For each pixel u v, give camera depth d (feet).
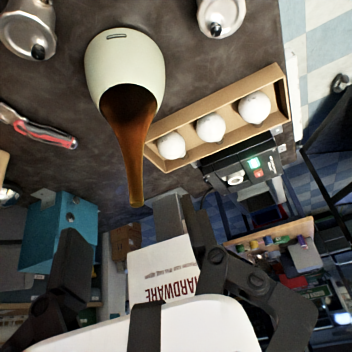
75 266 0.467
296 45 4.505
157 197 2.479
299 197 11.092
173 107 1.529
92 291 7.901
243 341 0.274
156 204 2.502
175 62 1.272
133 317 0.308
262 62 1.366
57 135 1.476
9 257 4.718
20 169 1.767
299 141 6.743
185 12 1.078
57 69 1.192
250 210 8.017
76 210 2.137
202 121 1.501
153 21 1.085
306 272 7.379
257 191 6.855
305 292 14.149
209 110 1.441
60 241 0.475
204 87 1.441
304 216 5.464
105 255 8.890
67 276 0.432
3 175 1.514
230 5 0.907
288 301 0.353
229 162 1.859
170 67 1.291
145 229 11.047
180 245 2.083
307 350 13.189
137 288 2.089
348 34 4.505
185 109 1.533
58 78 1.232
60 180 1.967
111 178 2.072
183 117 1.511
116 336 0.299
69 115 1.438
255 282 0.368
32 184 1.945
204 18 0.933
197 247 0.409
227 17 0.943
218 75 1.387
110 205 2.480
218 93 1.467
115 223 2.883
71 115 1.441
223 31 0.985
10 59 1.114
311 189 10.539
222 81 1.427
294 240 6.379
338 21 4.255
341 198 5.439
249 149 1.832
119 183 2.161
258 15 1.145
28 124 1.383
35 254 1.889
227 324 0.288
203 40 1.199
